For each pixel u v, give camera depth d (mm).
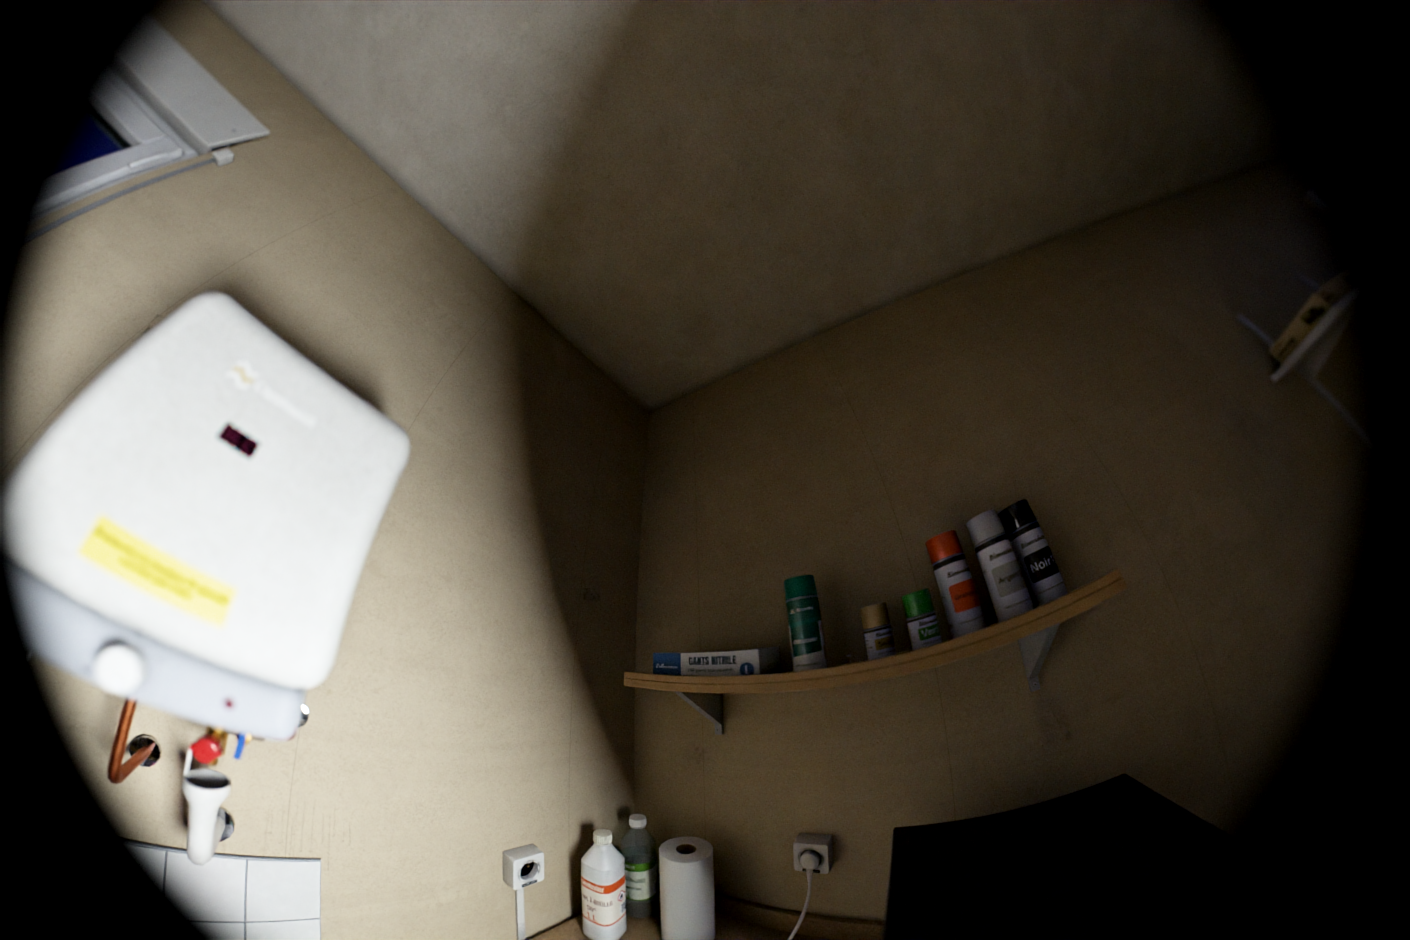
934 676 384
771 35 343
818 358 989
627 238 775
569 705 529
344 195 365
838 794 333
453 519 514
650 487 1111
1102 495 316
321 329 338
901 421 711
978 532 393
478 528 556
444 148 475
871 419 768
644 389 1247
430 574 429
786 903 201
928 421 664
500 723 390
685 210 718
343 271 381
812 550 683
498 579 548
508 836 248
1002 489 478
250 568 94
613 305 948
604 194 667
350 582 175
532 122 483
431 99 361
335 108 262
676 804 446
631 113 502
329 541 165
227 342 99
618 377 1193
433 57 278
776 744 459
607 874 238
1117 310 378
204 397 80
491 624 488
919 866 115
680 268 858
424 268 581
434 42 249
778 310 973
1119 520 273
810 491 769
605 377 1170
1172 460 212
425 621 382
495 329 765
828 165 594
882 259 796
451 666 380
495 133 483
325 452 183
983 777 217
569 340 1044
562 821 337
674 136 555
